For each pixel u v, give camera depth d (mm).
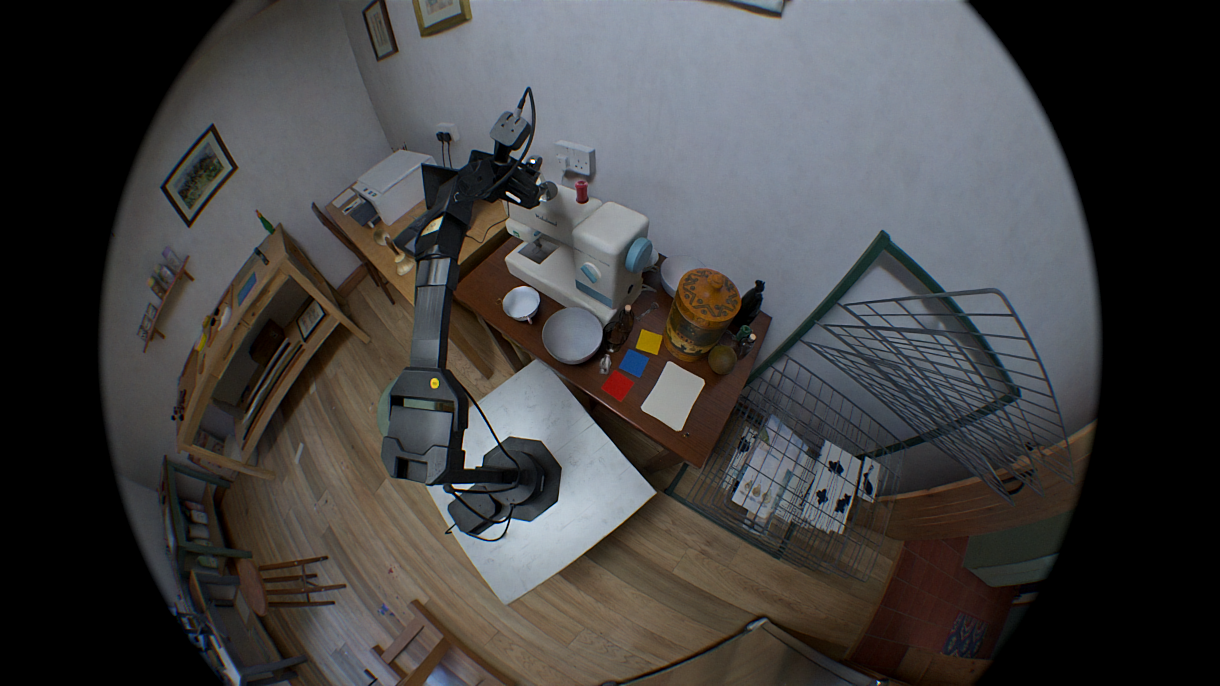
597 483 657
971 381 255
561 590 1039
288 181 975
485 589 1022
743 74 379
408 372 290
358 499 1172
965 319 309
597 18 408
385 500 1190
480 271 906
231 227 720
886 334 564
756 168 535
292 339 1324
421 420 282
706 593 1007
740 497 717
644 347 766
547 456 679
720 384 717
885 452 755
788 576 995
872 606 776
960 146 155
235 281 837
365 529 1097
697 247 838
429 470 257
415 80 840
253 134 553
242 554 669
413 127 1169
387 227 1073
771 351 950
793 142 431
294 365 1232
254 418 1030
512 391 766
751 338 664
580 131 737
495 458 607
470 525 557
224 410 853
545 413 739
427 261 309
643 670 822
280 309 1331
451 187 308
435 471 257
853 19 144
